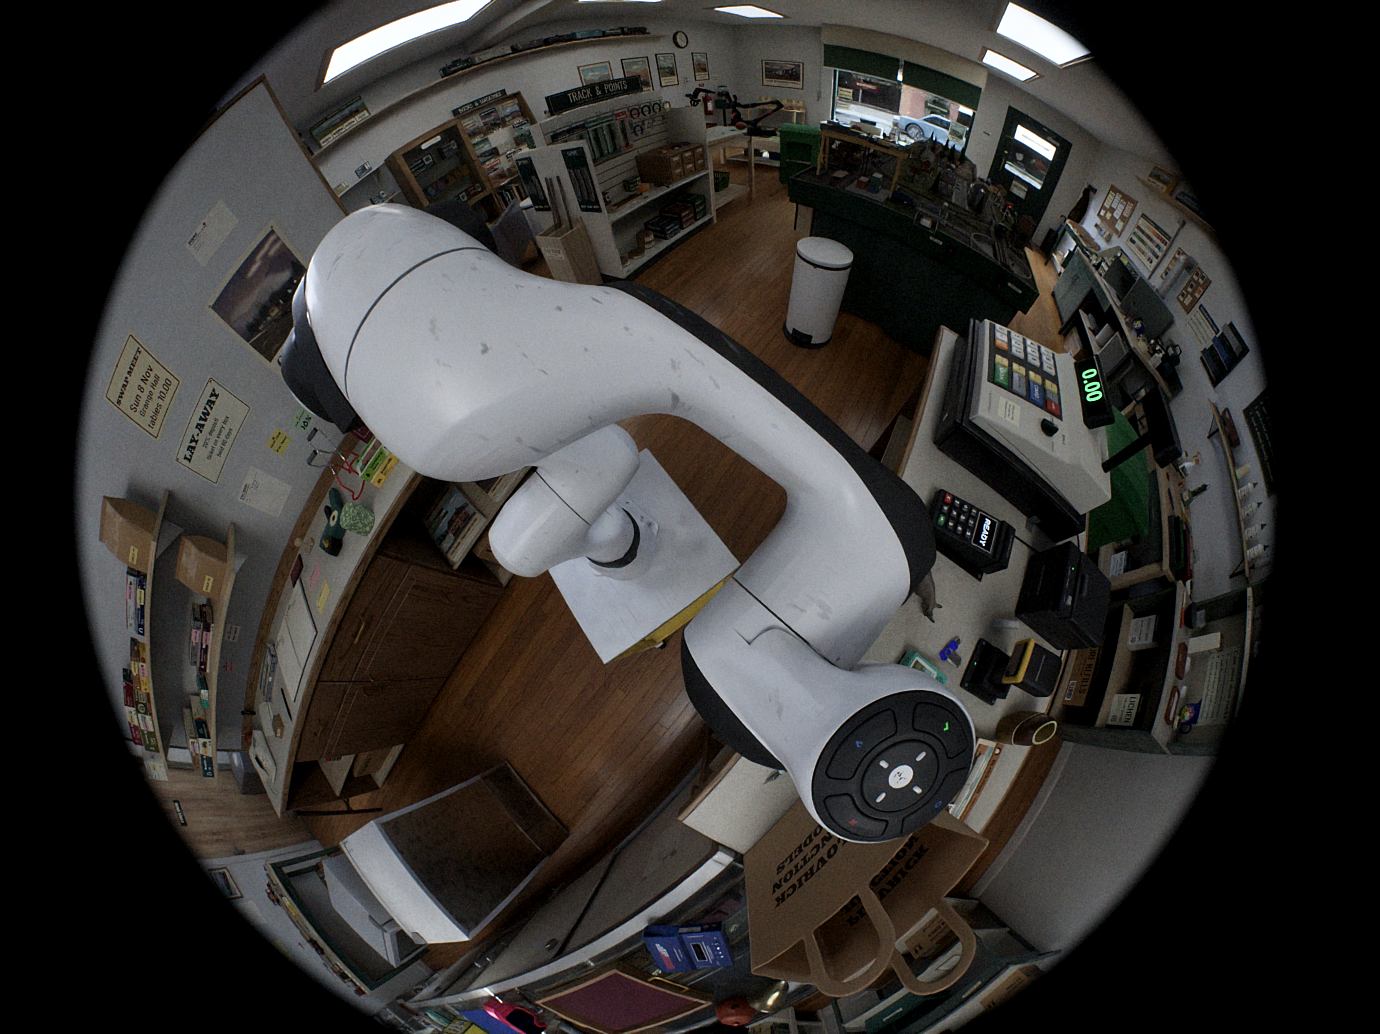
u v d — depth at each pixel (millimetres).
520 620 1465
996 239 1013
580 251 1957
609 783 1142
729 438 171
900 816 70
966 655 424
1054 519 415
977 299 1166
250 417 446
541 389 114
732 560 728
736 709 146
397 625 902
